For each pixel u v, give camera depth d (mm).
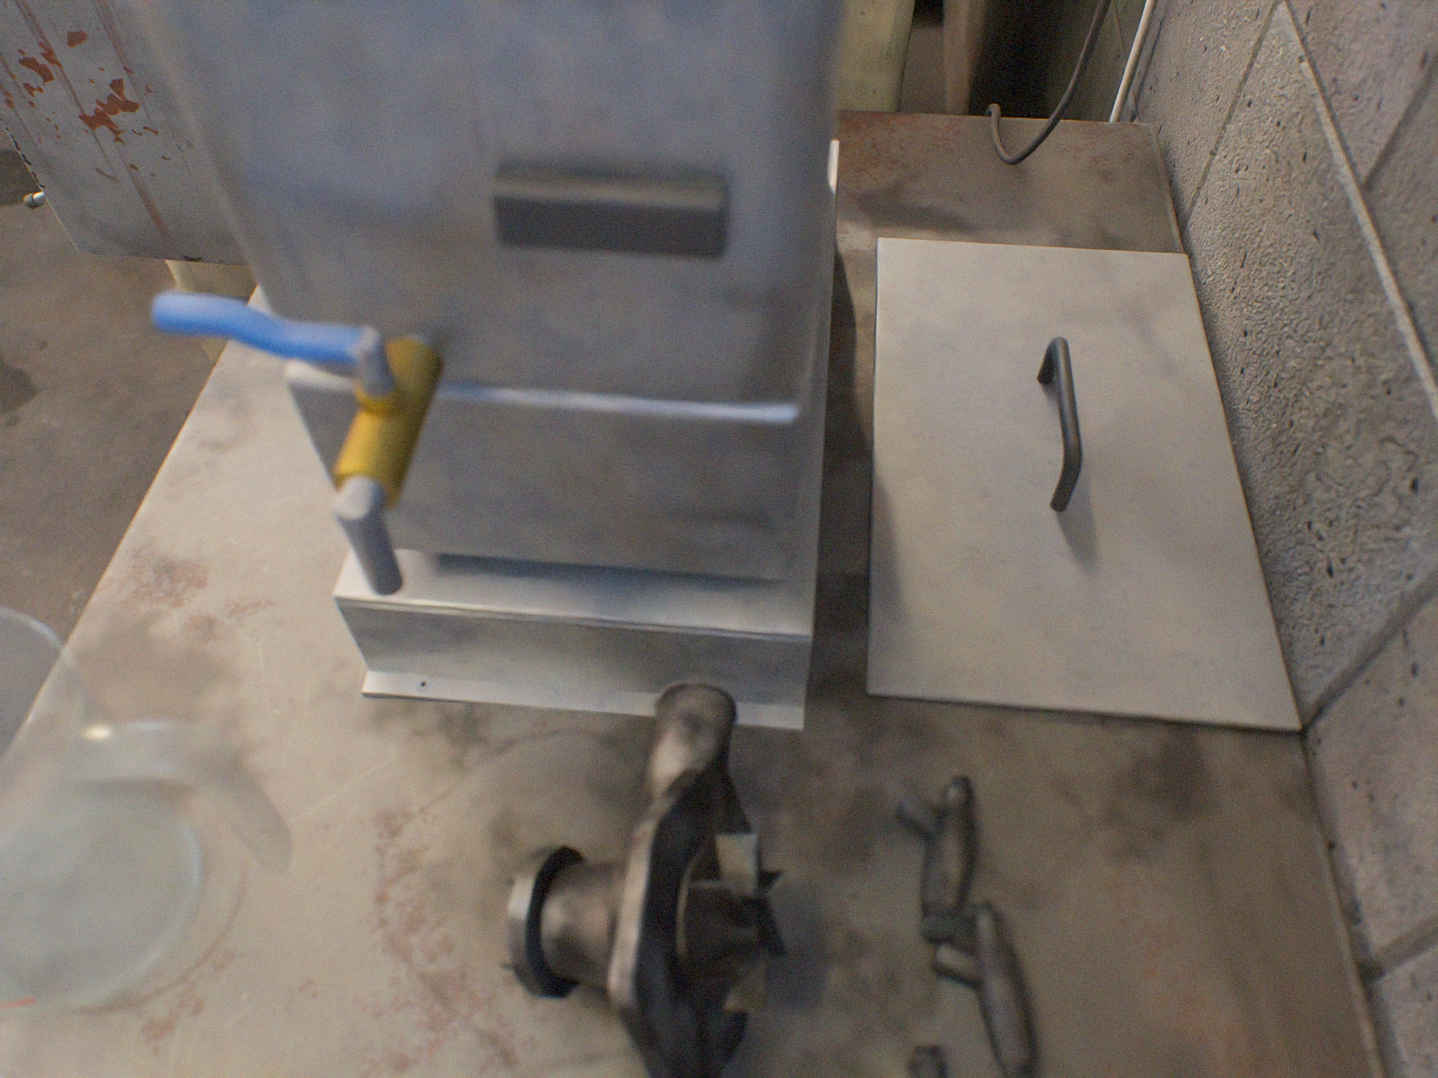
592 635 509
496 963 474
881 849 504
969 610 576
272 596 588
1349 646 521
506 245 337
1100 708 542
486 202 339
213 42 307
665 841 406
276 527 616
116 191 1042
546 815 514
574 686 550
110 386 1869
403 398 359
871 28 979
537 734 539
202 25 303
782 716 541
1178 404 664
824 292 628
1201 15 800
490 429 423
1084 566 593
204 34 305
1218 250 726
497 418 418
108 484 1741
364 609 510
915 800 501
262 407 671
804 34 291
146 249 1095
